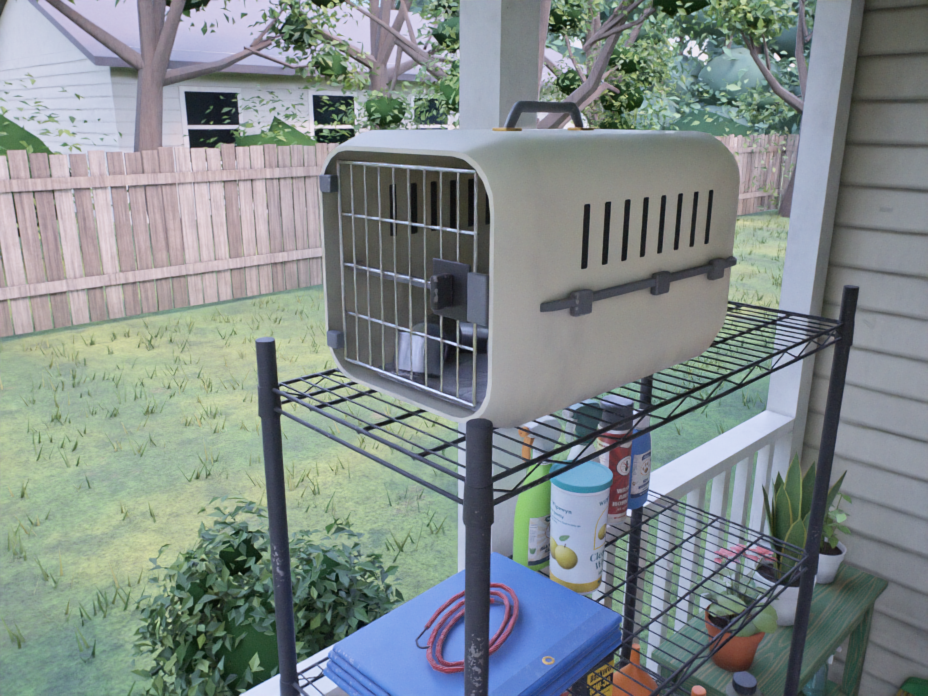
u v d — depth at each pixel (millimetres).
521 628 1129
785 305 2293
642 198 855
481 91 1227
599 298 822
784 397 2350
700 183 934
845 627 2010
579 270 802
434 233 1073
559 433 1345
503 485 1413
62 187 6402
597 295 819
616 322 870
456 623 1140
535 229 744
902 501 2255
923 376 2154
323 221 925
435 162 1045
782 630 1997
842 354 1307
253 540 2265
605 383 891
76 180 6465
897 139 2080
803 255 2226
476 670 761
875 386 2244
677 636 1971
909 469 2222
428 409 848
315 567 2133
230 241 7567
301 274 8211
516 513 1348
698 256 967
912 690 2280
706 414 4840
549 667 1048
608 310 854
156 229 7038
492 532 1419
